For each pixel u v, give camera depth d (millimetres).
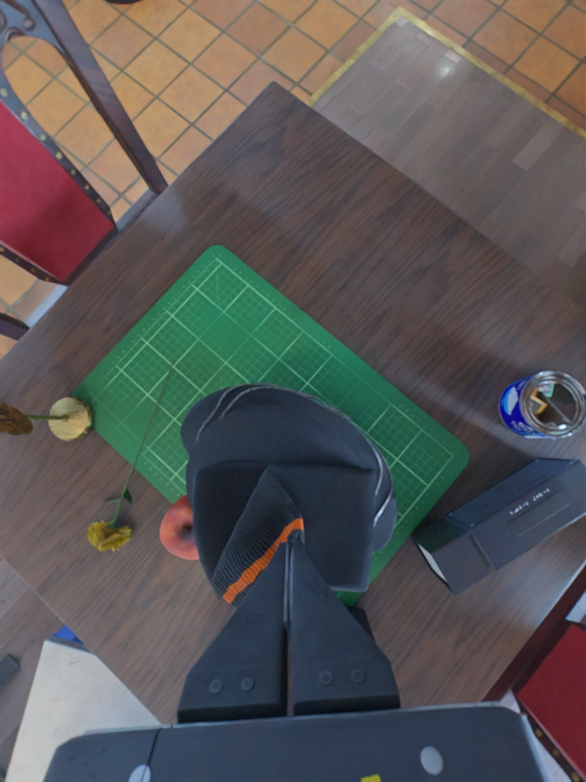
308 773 92
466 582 347
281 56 1377
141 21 1419
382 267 464
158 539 428
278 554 180
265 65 1375
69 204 561
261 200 481
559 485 356
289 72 1367
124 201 1318
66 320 468
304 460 216
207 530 204
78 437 441
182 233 479
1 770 1070
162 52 1396
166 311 462
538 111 1312
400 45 1367
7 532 435
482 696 396
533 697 508
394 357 448
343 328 455
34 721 516
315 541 203
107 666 412
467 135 1308
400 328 452
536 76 1334
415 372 445
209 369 451
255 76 1370
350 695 112
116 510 411
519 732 97
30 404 455
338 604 146
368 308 457
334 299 460
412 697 397
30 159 483
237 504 210
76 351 462
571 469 357
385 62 1359
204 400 294
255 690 116
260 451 217
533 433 396
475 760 92
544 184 1274
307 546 202
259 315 458
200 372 450
